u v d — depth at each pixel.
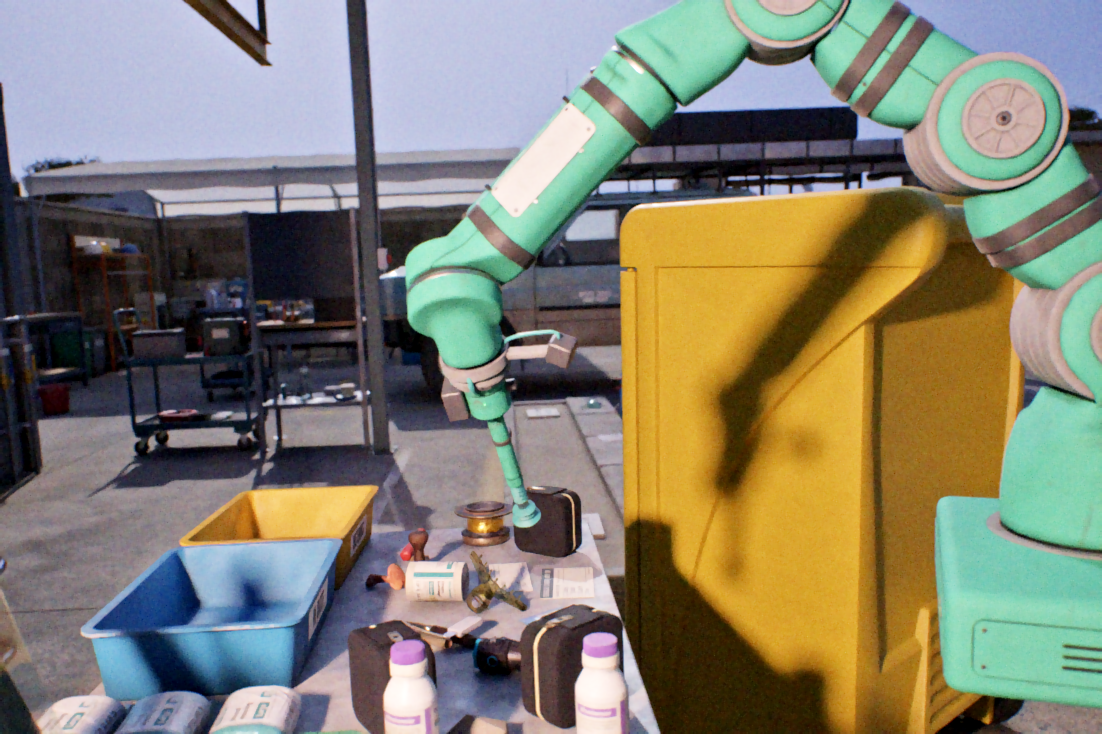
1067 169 0.755
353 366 11.964
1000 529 0.833
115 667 1.007
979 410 2.097
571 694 0.914
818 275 1.719
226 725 0.864
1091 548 0.761
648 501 2.072
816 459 1.786
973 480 2.108
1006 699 2.317
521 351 0.911
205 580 1.294
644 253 1.999
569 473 4.749
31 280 11.322
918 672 1.954
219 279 15.586
